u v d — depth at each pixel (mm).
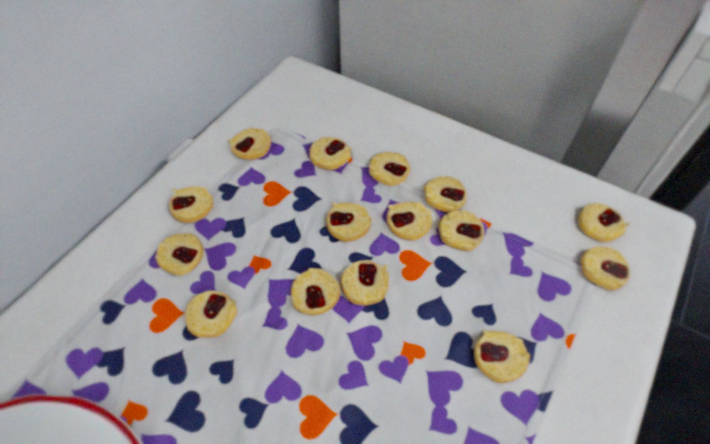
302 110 703
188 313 510
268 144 651
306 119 693
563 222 587
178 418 461
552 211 596
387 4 846
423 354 495
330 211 584
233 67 825
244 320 518
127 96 662
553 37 727
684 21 508
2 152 546
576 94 774
